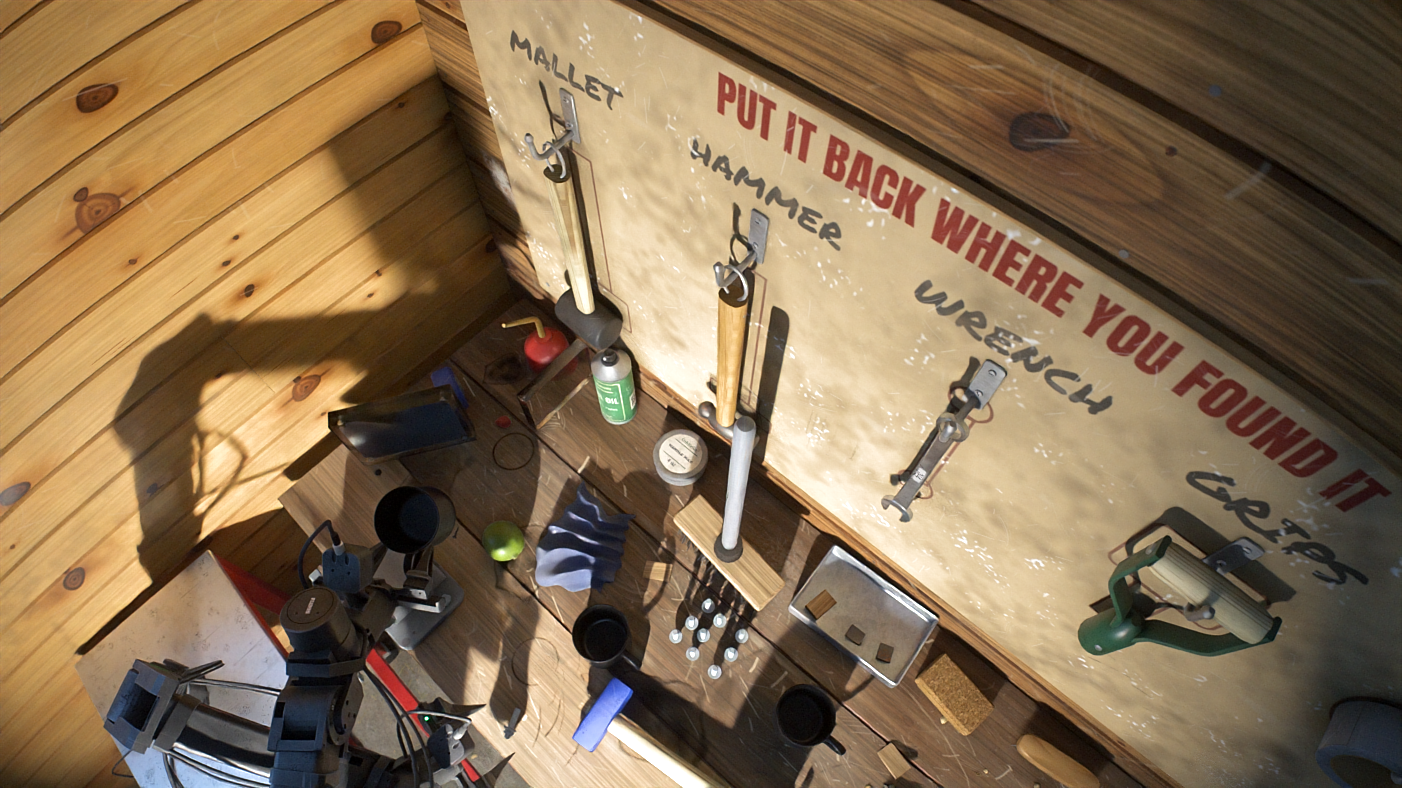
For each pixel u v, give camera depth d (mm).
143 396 956
